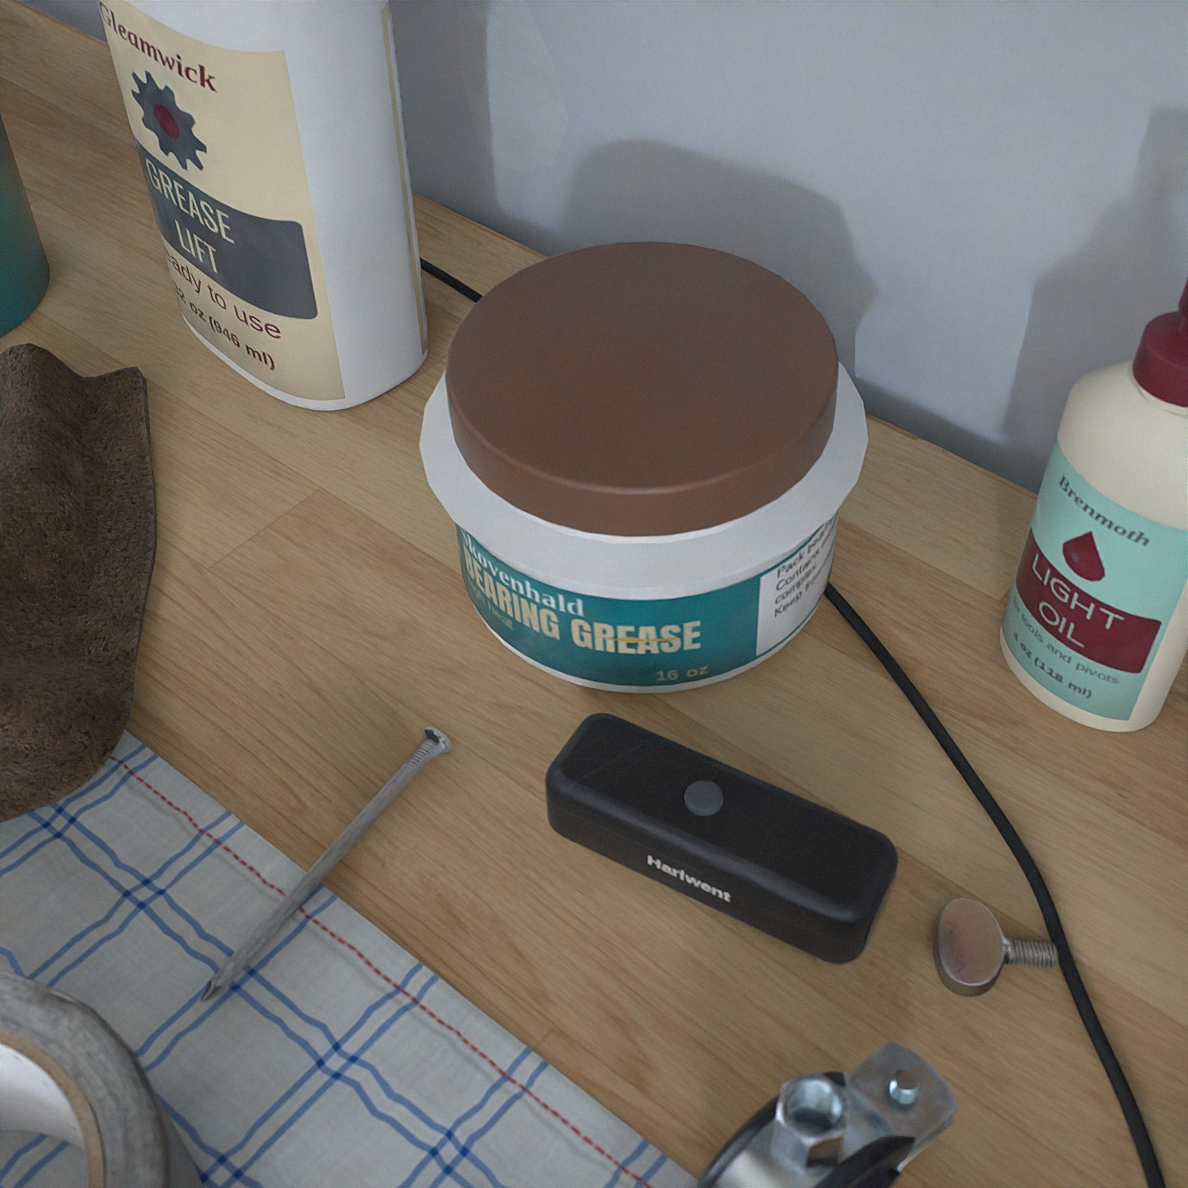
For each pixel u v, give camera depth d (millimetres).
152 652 422
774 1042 343
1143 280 425
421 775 394
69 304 532
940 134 439
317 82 408
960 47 418
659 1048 342
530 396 376
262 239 442
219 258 462
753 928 363
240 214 439
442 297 536
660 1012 348
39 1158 323
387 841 380
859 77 446
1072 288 441
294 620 431
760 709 409
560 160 551
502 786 391
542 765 396
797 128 472
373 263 459
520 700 411
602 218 555
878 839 348
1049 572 382
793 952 359
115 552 442
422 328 495
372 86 422
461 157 587
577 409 372
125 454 472
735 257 413
